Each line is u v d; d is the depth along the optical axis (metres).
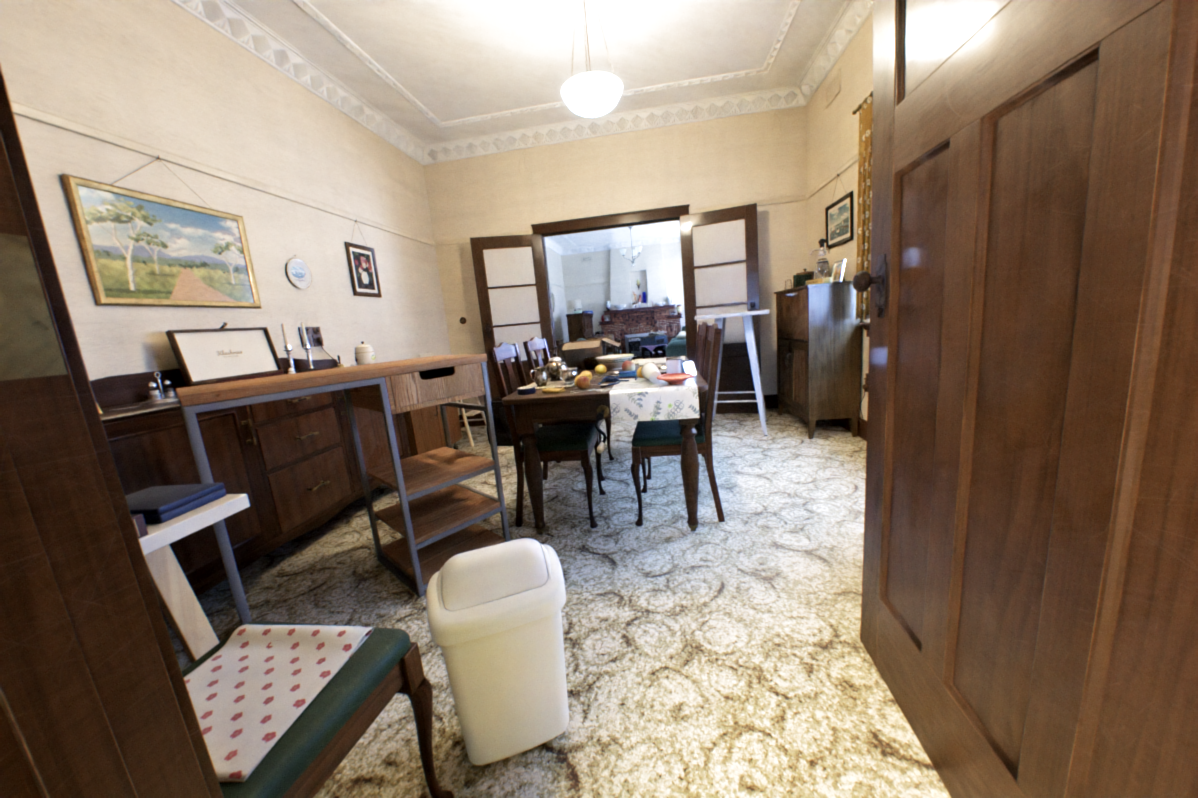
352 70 3.007
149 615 0.314
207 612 1.767
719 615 1.486
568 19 2.712
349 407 1.934
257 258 2.525
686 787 0.946
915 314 0.933
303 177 2.904
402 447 3.034
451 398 1.808
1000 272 0.681
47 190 1.627
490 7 2.547
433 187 4.522
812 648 1.301
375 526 2.047
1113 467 0.504
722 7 2.723
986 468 0.740
